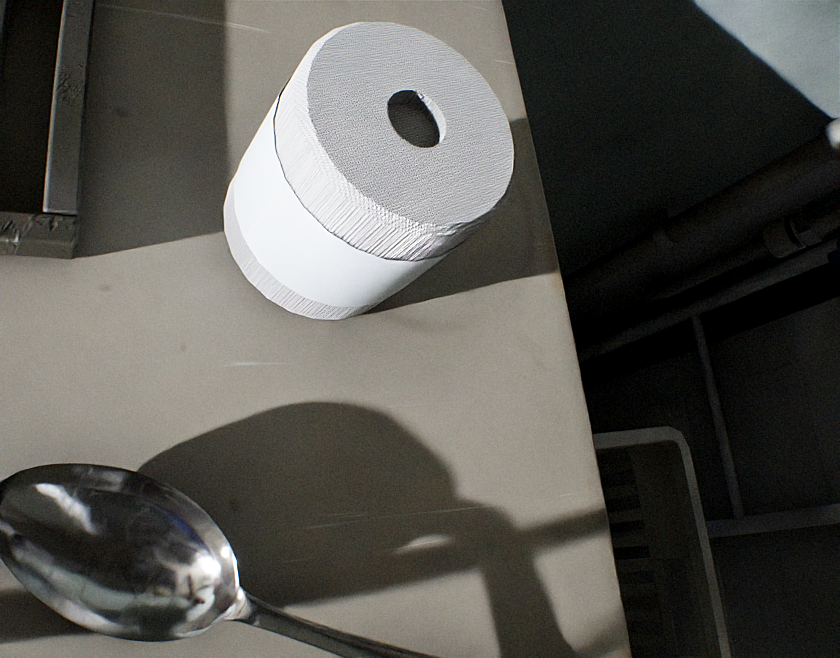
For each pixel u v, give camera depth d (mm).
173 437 142
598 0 362
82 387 136
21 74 147
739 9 380
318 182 121
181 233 155
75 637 122
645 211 651
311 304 155
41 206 142
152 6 168
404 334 175
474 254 193
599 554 184
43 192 143
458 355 181
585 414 195
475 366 182
